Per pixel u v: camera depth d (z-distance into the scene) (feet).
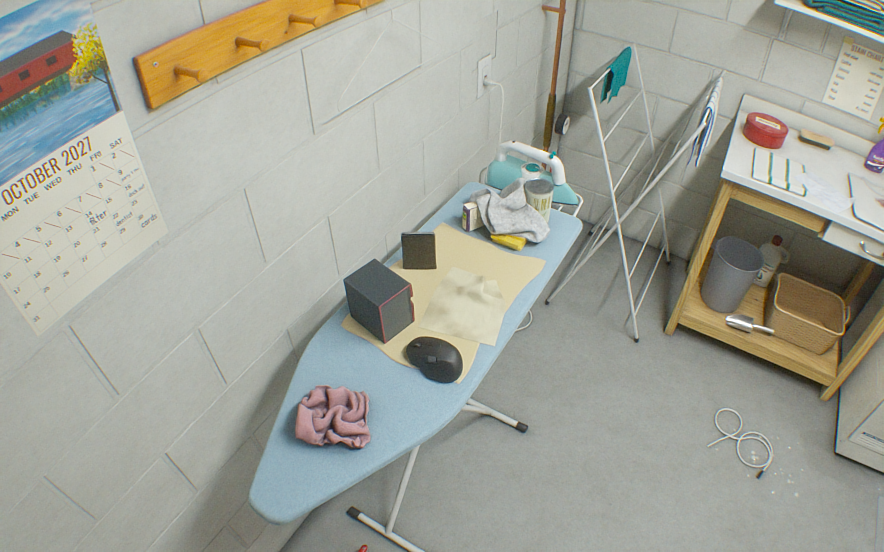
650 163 7.668
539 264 4.300
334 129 3.701
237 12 2.527
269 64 2.931
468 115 5.452
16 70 1.660
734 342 6.945
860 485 5.636
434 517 5.628
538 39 6.305
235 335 3.566
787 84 6.098
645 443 6.276
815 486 5.699
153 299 2.806
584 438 6.348
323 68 3.340
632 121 7.727
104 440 2.757
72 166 2.077
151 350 2.911
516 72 6.103
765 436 6.268
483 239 4.518
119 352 2.692
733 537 5.335
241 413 3.919
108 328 2.575
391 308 3.554
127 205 2.437
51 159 1.967
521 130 6.957
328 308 4.513
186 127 2.591
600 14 6.934
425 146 4.930
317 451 3.103
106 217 2.346
